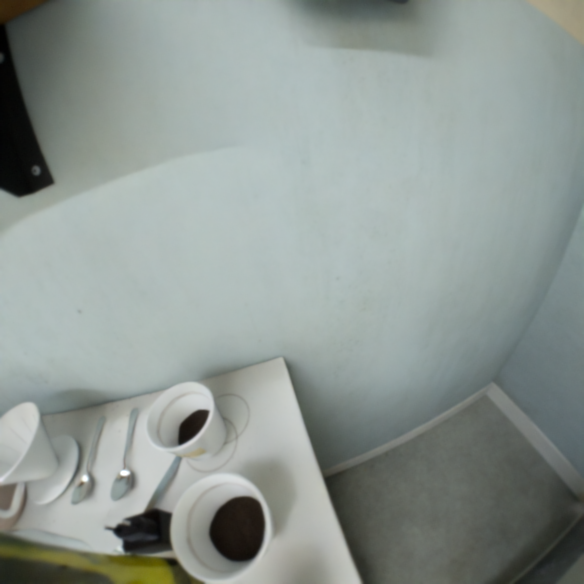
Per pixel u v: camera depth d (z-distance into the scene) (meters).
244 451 0.233
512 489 0.615
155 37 0.120
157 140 0.167
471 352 0.618
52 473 0.182
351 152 0.224
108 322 0.239
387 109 0.208
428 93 0.206
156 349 0.280
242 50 0.147
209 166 0.194
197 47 0.136
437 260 0.351
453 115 0.227
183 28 0.123
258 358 0.344
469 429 0.886
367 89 0.192
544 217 0.399
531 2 0.143
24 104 0.103
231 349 0.319
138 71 0.131
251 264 0.260
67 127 0.132
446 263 0.362
